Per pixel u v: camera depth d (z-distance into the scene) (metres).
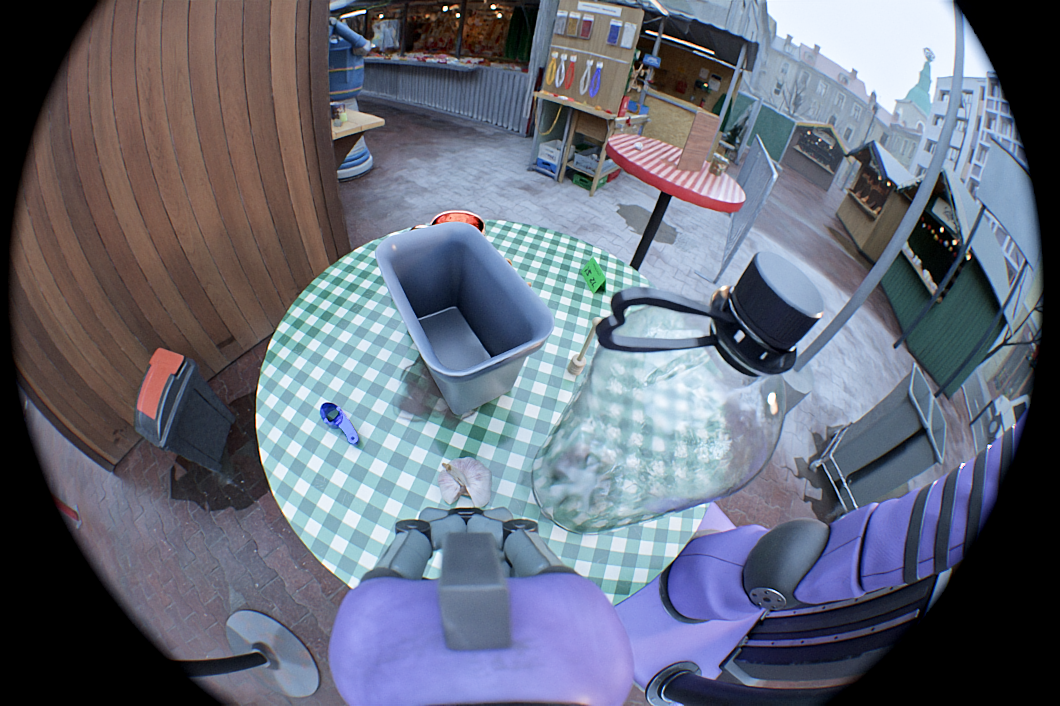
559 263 0.608
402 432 0.335
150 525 0.409
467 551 0.060
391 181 2.900
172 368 0.700
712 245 3.000
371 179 2.893
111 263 0.483
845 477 1.092
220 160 0.829
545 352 0.455
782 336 0.098
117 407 0.547
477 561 0.055
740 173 4.726
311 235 1.445
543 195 3.085
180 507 0.609
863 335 2.413
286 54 0.815
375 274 0.512
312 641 0.466
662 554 0.259
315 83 1.006
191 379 0.774
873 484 0.787
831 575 0.096
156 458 0.693
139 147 0.455
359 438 0.317
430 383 0.389
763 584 0.156
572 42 2.386
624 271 0.624
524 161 3.687
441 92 4.778
